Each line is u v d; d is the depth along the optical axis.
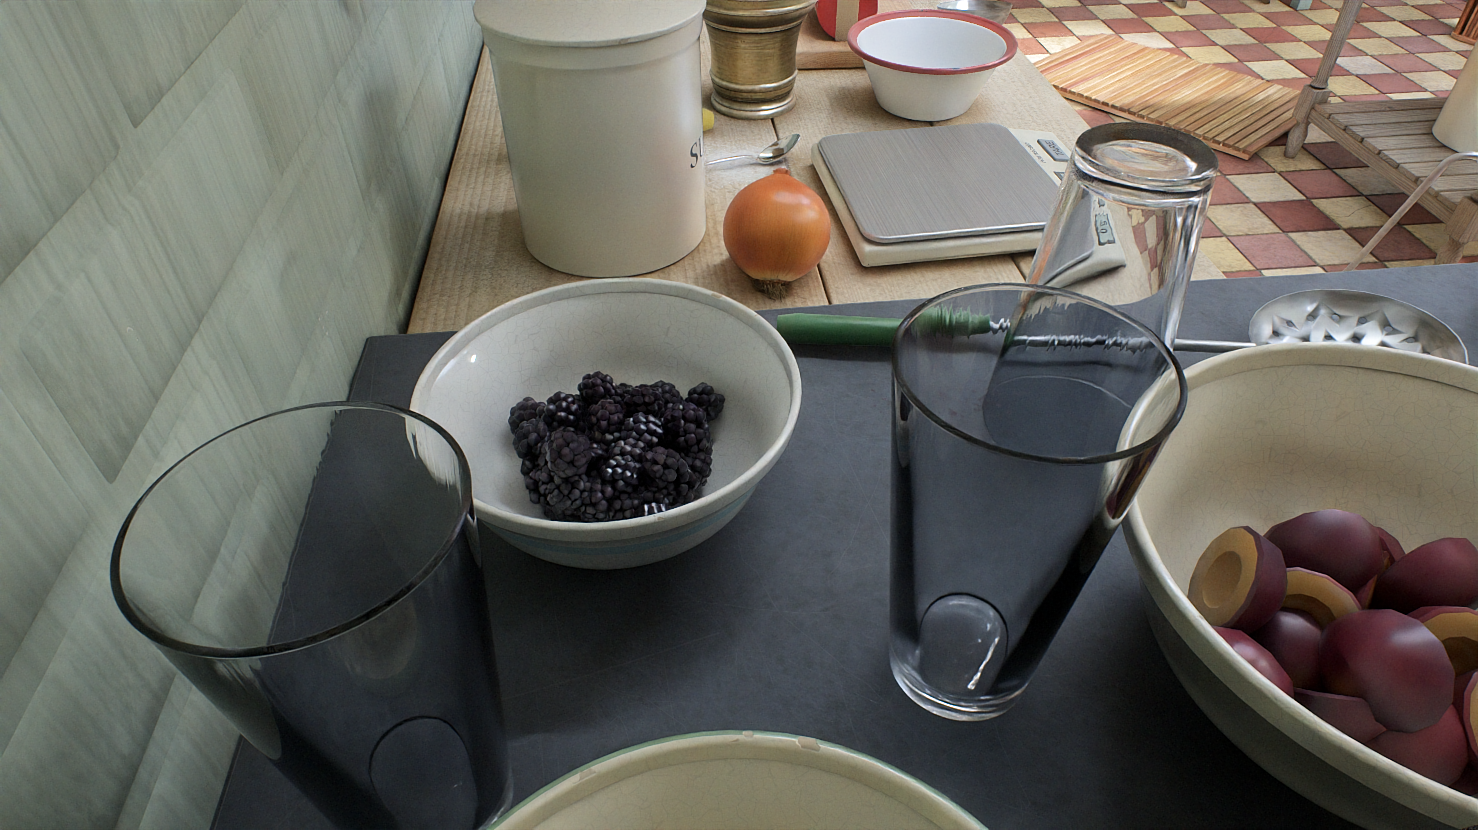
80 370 0.300
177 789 0.338
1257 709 0.293
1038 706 0.393
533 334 0.490
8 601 0.260
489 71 1.022
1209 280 0.632
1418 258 2.242
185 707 0.351
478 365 0.469
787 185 0.662
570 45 0.587
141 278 0.340
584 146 0.638
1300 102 2.545
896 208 0.731
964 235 0.709
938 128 0.839
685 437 0.446
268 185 0.459
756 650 0.414
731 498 0.385
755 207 0.655
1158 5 3.607
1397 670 0.330
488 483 0.454
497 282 0.709
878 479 0.493
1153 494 0.392
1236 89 2.925
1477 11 3.234
